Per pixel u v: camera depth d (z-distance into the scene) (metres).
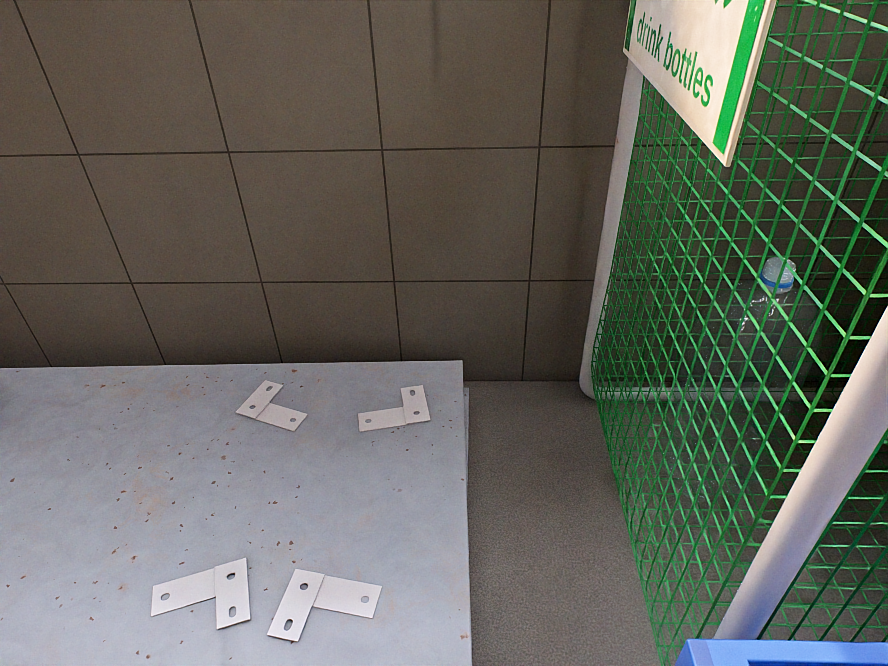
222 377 0.901
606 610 0.679
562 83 0.699
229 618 0.602
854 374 0.267
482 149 0.750
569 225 0.811
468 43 0.676
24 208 0.824
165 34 0.681
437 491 0.723
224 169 0.779
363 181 0.782
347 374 0.899
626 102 0.661
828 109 0.706
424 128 0.737
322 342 0.953
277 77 0.705
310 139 0.750
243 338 0.953
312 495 0.723
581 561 0.728
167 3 0.661
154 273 0.883
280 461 0.767
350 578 0.636
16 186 0.804
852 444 0.278
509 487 0.819
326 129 0.742
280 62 0.695
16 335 0.966
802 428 0.331
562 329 0.921
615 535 0.755
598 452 0.864
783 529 0.329
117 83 0.716
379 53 0.685
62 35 0.685
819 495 0.302
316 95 0.717
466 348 0.950
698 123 0.358
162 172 0.784
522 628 0.665
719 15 0.328
